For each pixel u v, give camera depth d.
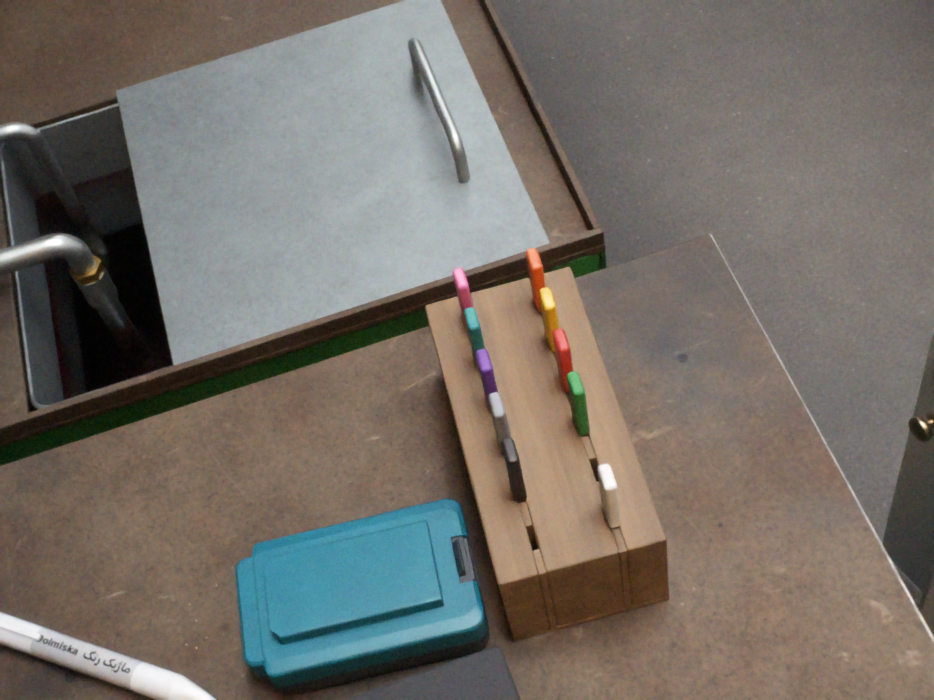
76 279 0.886
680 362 0.751
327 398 0.770
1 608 0.722
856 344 1.780
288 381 0.781
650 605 0.672
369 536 0.672
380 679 0.669
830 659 0.644
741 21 2.155
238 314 0.836
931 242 1.858
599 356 0.681
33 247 0.857
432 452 0.740
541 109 0.888
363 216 0.868
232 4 1.012
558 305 0.703
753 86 2.071
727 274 0.781
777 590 0.667
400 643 0.646
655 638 0.662
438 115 0.868
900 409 1.716
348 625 0.650
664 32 2.165
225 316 0.837
